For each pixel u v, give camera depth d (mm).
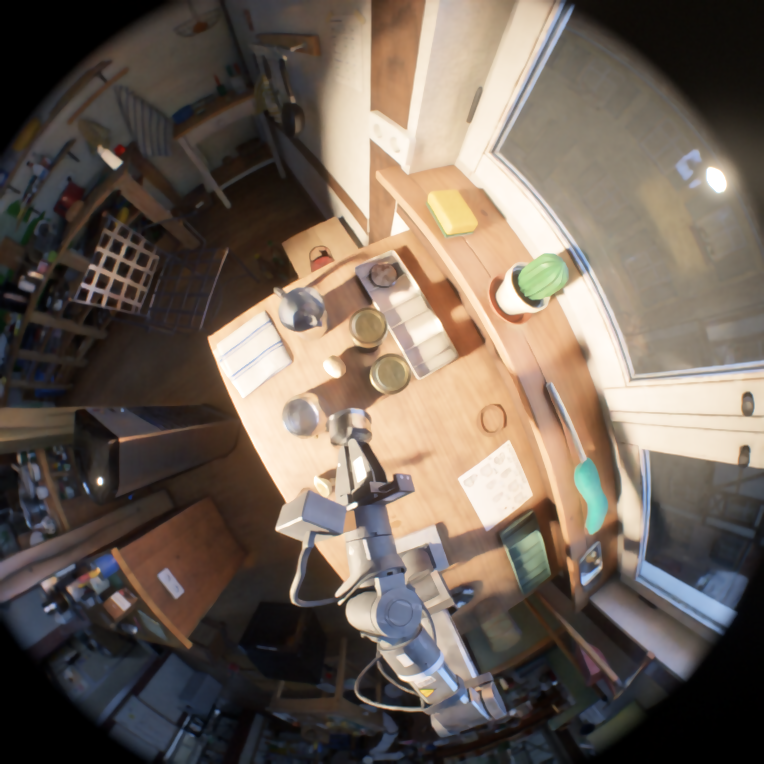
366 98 288
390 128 305
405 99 229
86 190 495
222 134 993
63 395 1415
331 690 1049
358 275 531
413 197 400
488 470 533
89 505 762
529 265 277
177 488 1394
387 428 537
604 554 370
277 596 1365
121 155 528
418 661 144
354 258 551
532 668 472
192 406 1274
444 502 531
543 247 322
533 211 291
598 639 273
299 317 517
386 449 536
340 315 546
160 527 861
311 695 1292
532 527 524
